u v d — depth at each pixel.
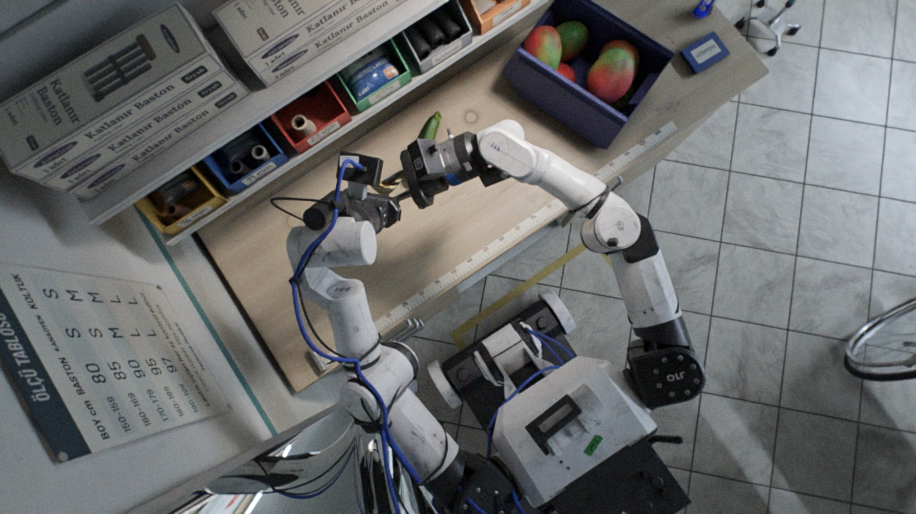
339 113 1.029
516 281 2.155
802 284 2.126
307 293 0.772
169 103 0.738
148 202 0.984
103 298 0.827
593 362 0.932
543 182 0.922
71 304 0.750
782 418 2.059
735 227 2.163
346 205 0.789
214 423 0.910
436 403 2.098
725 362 2.093
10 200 0.783
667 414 2.072
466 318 2.140
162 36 0.700
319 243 0.727
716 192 2.184
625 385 0.911
